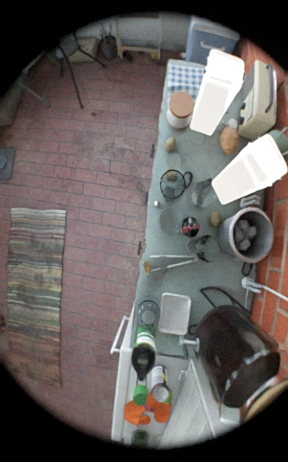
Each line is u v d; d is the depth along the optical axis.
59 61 1.552
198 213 0.637
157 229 0.636
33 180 1.515
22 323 1.466
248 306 0.626
